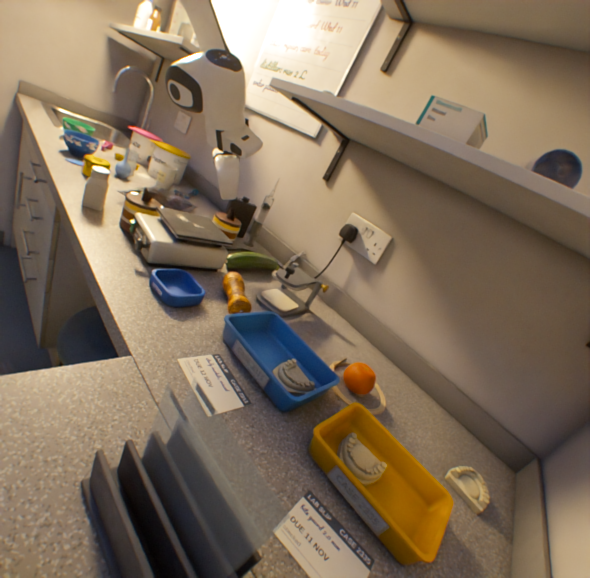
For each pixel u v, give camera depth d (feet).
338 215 2.880
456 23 2.081
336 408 1.675
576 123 1.727
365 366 1.889
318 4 2.905
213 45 1.937
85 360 2.064
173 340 1.508
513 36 1.889
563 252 1.803
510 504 1.633
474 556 1.213
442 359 2.308
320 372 1.752
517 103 1.924
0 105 4.314
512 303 1.997
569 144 1.756
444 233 2.279
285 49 3.205
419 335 2.422
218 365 1.514
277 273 2.246
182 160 3.828
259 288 2.513
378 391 2.025
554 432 1.839
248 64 3.652
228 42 3.910
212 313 1.882
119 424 1.009
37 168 3.576
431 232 2.342
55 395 0.973
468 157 1.363
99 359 2.118
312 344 2.156
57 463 0.813
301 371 1.729
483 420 2.087
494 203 1.868
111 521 0.681
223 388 1.399
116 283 1.654
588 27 1.505
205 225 2.333
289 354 1.878
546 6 1.535
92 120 5.074
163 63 5.110
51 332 3.598
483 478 1.732
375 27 2.561
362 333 2.710
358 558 0.993
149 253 1.906
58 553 0.657
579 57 1.694
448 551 1.180
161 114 5.126
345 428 1.547
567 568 1.035
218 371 1.478
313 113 2.310
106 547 0.695
